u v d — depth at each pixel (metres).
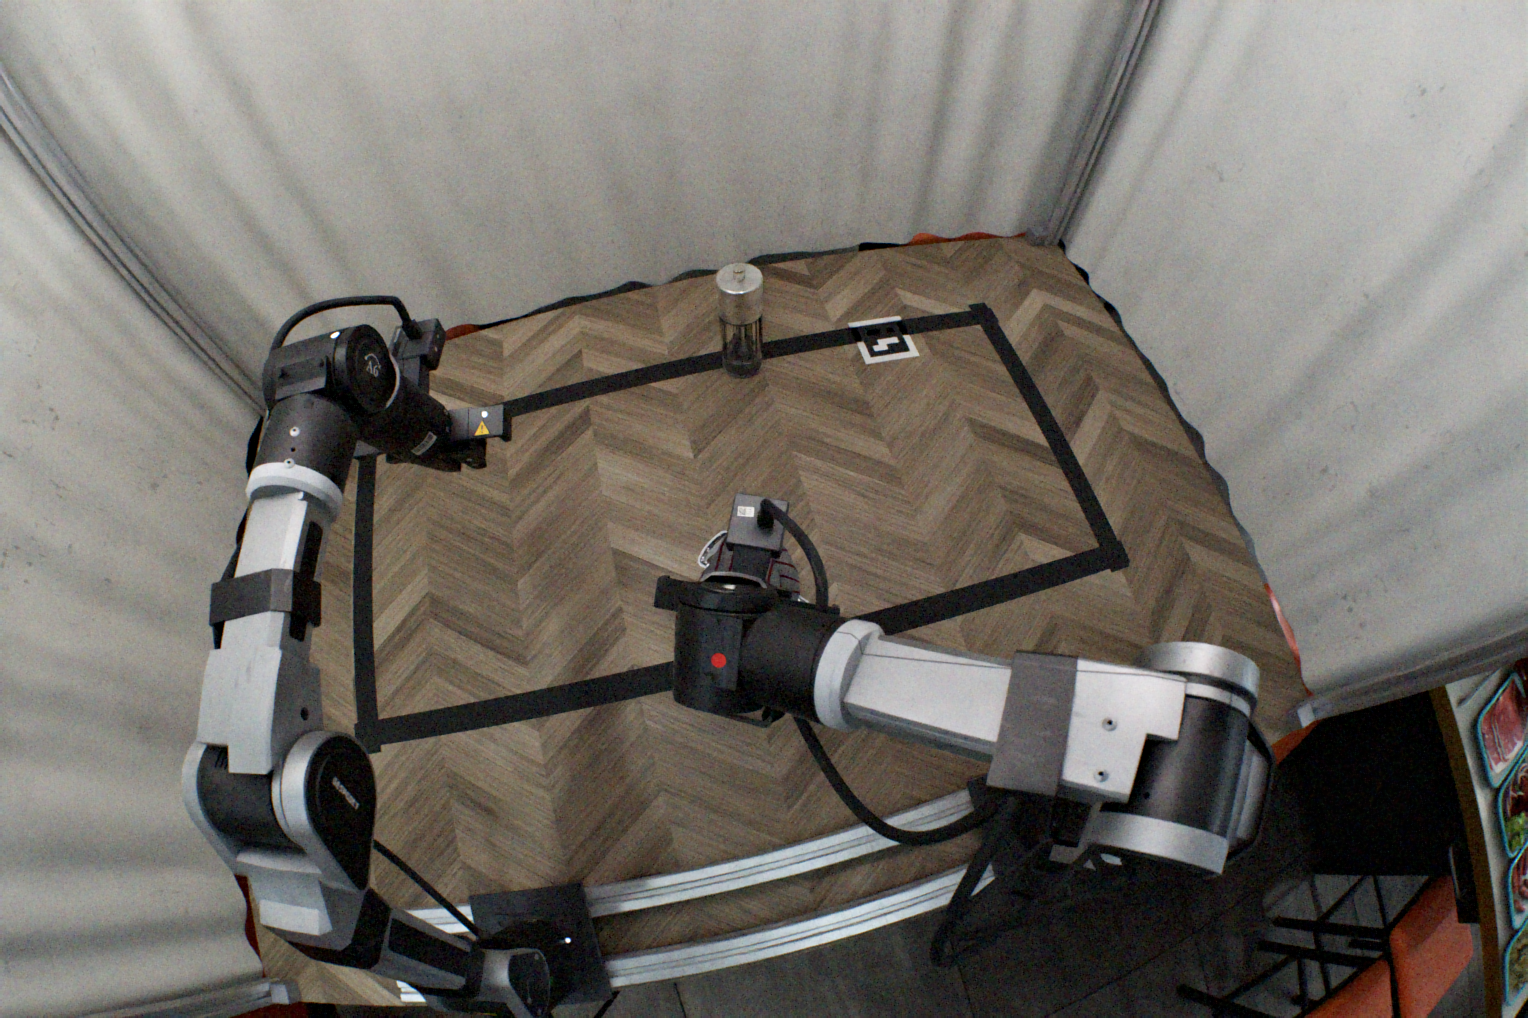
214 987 0.383
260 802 0.201
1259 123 0.481
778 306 0.872
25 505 0.332
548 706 0.631
